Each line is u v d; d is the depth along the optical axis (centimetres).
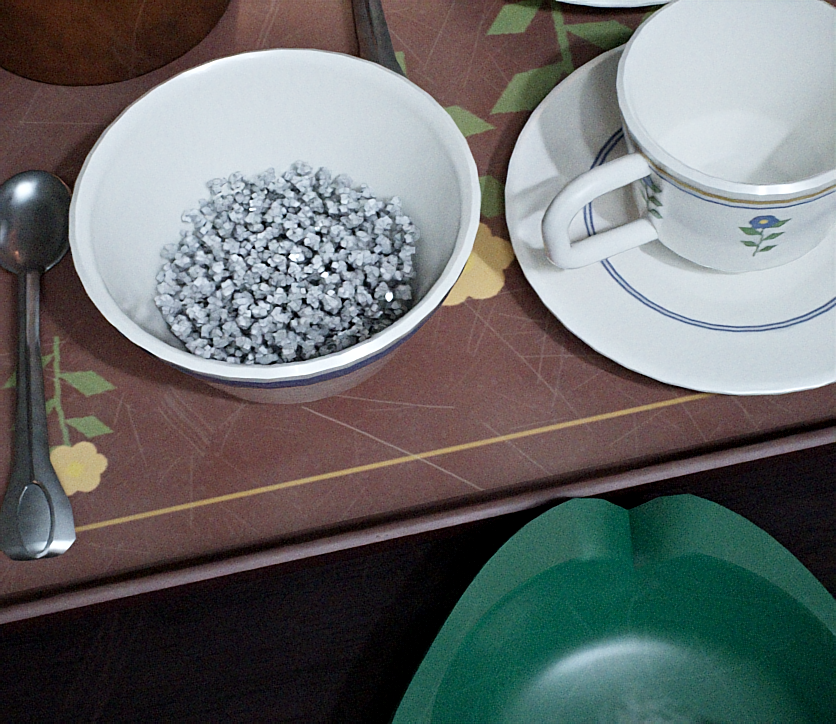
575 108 45.4
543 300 42.2
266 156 43.4
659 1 47.1
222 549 40.6
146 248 41.9
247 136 43.0
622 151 45.2
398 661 39.5
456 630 36.1
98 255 39.7
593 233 43.7
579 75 45.8
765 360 41.2
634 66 40.8
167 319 41.1
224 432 42.3
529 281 42.5
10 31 47.2
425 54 48.3
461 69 48.0
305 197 42.4
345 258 42.0
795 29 41.9
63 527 40.8
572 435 41.8
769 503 41.1
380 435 42.1
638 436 41.7
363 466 41.6
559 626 38.3
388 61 47.1
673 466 39.3
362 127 42.4
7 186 45.8
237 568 38.5
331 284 41.2
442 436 42.0
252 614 40.2
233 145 43.0
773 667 37.8
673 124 44.0
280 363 40.7
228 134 42.8
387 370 43.0
